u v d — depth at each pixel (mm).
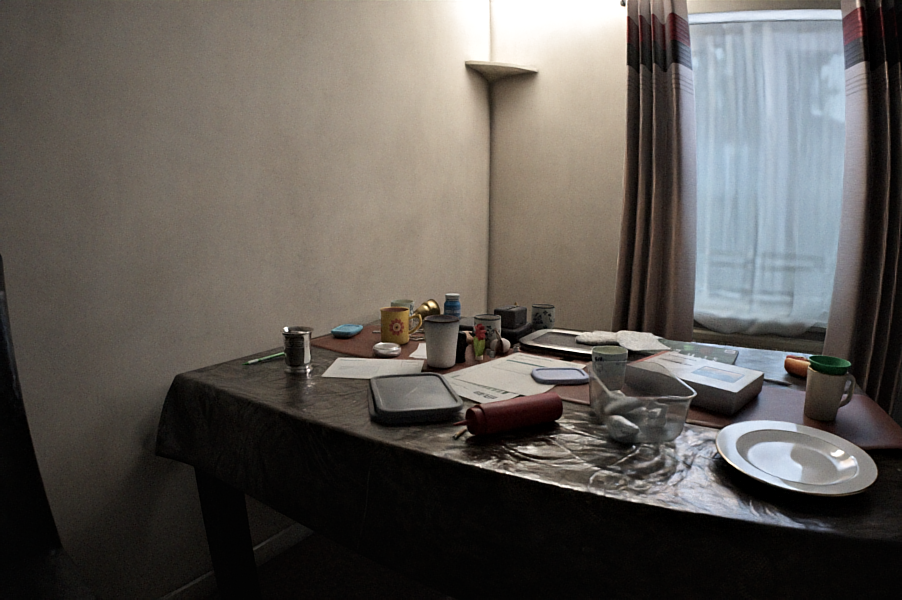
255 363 1209
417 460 744
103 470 1000
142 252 1062
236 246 1297
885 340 1454
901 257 1447
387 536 795
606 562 605
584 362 1257
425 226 2072
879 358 1488
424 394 955
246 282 1339
